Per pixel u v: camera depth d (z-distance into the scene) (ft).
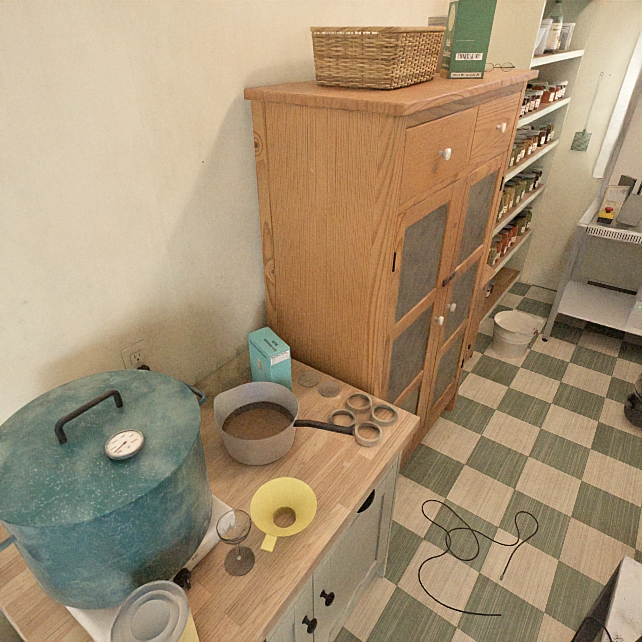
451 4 4.365
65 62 2.735
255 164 4.258
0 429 2.561
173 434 2.492
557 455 7.294
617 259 10.827
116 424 2.495
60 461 2.294
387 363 4.610
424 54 3.943
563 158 10.570
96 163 3.062
